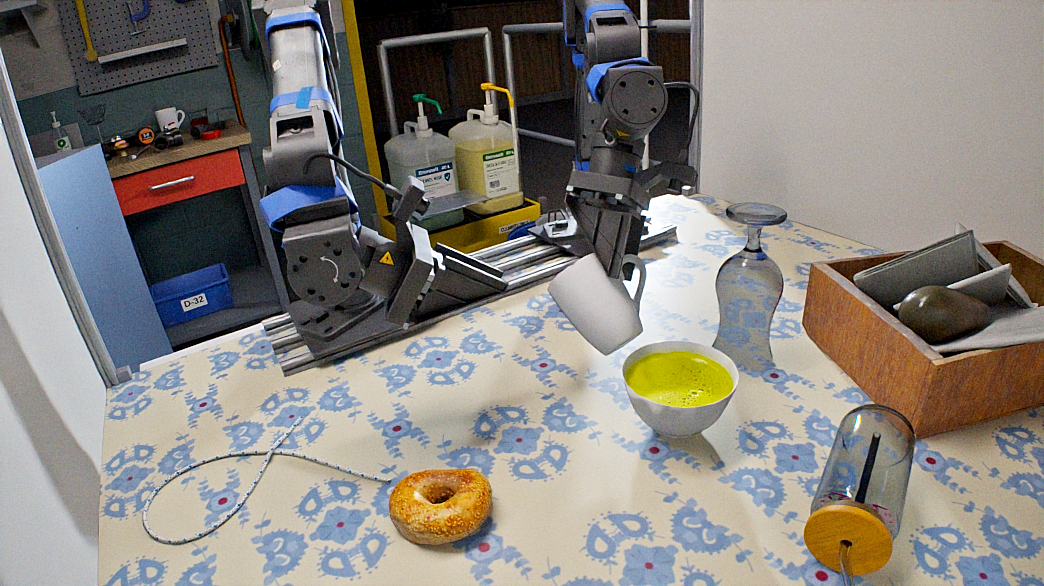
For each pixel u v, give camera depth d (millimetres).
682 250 1019
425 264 528
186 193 1709
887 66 843
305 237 449
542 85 10767
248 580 461
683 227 1117
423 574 464
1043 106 659
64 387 566
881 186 924
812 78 968
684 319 805
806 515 481
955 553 417
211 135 1712
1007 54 677
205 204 2222
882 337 580
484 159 2341
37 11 1623
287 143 485
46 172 1028
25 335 493
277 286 2000
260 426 658
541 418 639
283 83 525
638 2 11229
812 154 1022
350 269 467
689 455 567
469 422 642
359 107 2428
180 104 2033
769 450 560
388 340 817
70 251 1101
